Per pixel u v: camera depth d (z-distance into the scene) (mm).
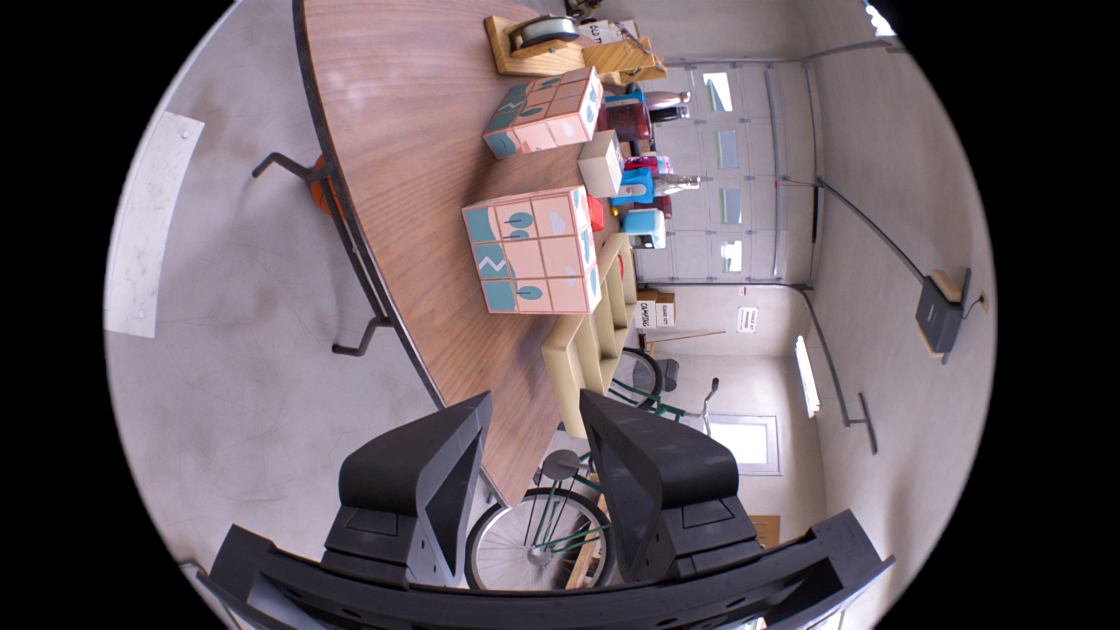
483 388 438
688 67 3026
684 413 1671
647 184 893
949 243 934
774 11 2207
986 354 551
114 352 267
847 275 2753
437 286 361
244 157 614
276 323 768
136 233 326
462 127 379
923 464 1058
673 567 55
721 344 4967
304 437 830
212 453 545
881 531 1310
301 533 753
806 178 3227
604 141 746
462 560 91
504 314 481
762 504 2943
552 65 566
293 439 795
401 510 63
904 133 1167
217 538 475
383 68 259
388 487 63
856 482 2035
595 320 604
